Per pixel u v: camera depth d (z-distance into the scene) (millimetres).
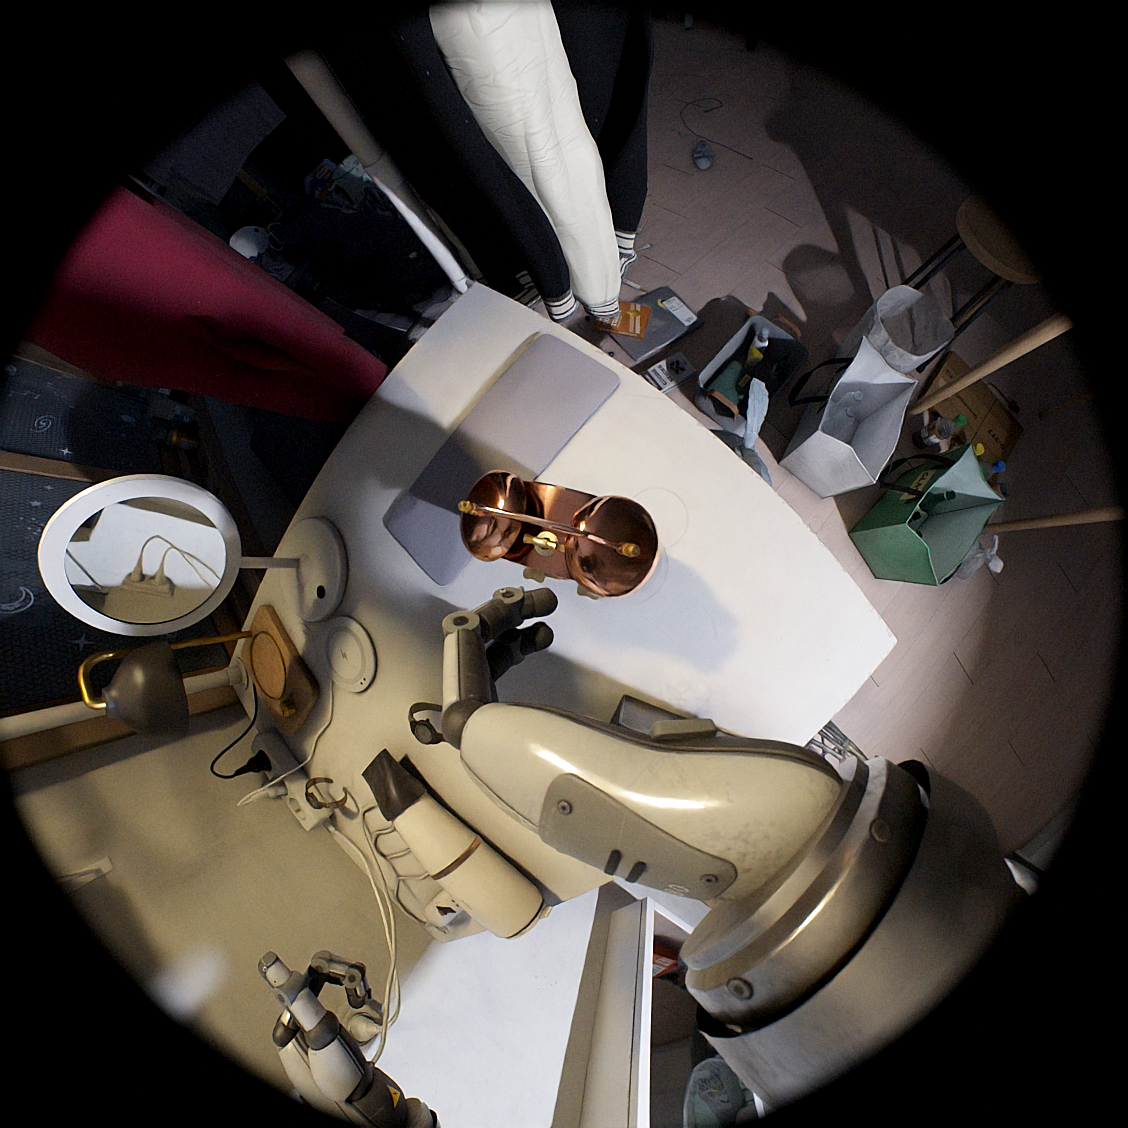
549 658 322
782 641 269
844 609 252
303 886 333
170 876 214
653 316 977
